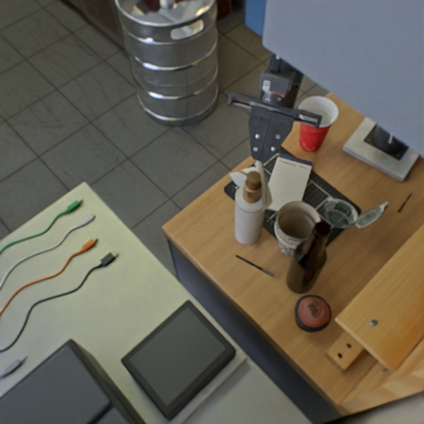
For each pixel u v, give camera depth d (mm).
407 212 923
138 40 1769
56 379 640
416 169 974
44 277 865
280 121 703
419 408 508
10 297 846
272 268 868
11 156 2109
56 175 2054
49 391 632
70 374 643
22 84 2332
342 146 1007
